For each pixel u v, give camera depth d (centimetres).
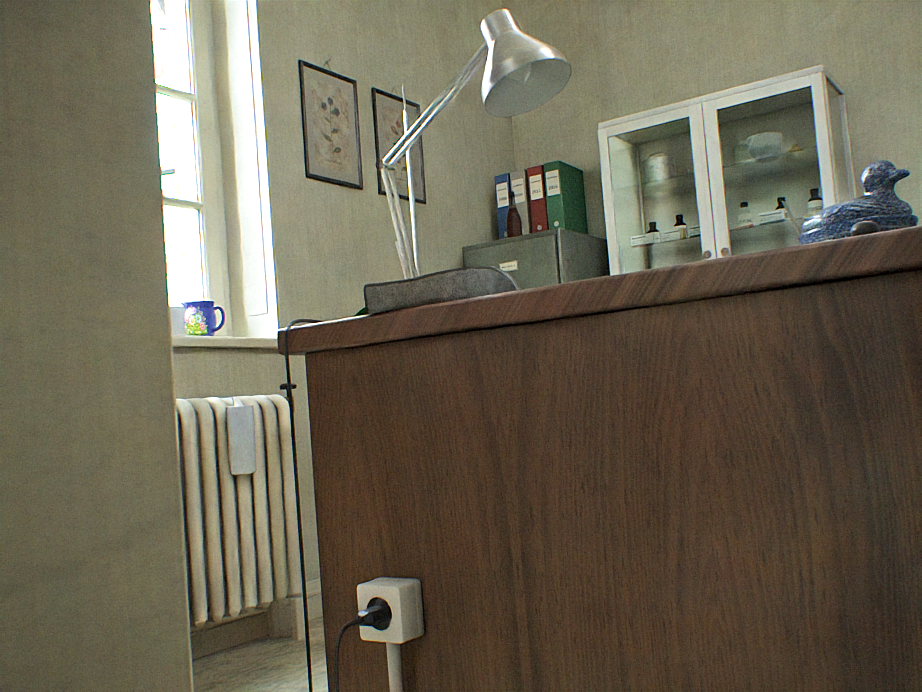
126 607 26.6
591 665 96.2
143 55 28.9
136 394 27.5
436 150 394.5
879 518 80.8
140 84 28.7
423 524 108.5
